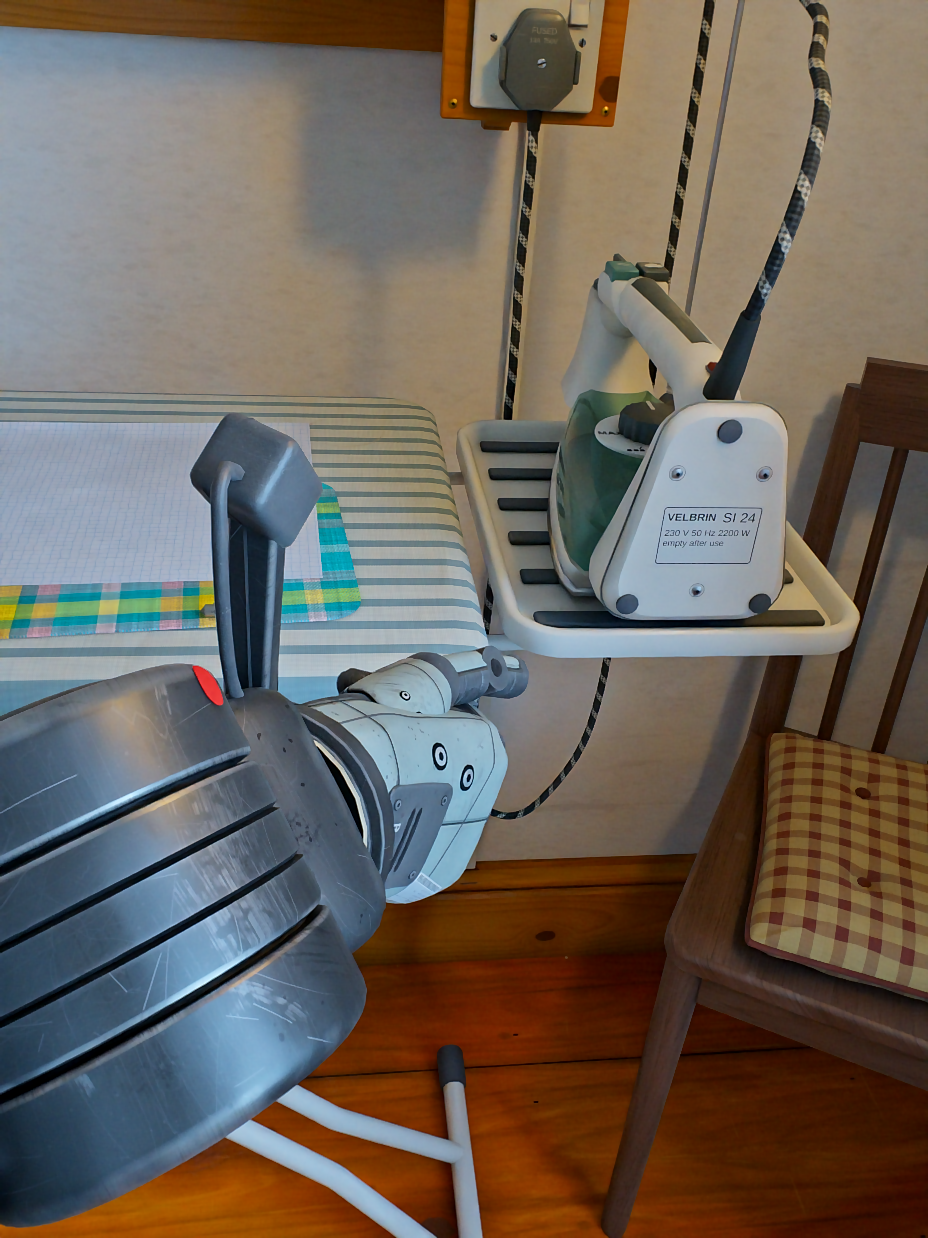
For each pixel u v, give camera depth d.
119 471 0.677
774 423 0.505
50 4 0.802
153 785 0.161
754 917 0.880
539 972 1.428
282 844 0.178
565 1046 1.334
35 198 0.891
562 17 0.688
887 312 1.027
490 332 0.995
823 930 0.859
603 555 0.550
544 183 0.929
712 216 0.960
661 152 0.925
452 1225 1.137
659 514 0.524
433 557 0.609
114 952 0.151
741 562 0.544
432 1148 1.142
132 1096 0.148
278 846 0.177
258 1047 0.156
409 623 0.548
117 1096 0.148
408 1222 1.037
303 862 0.184
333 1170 1.001
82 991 0.149
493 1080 1.287
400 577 0.587
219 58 0.850
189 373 0.985
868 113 0.927
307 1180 1.169
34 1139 0.149
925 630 1.243
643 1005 1.393
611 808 1.343
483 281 0.969
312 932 0.173
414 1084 1.276
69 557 0.579
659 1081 0.993
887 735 1.101
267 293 0.954
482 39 0.705
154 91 0.858
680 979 0.919
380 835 0.252
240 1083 0.153
